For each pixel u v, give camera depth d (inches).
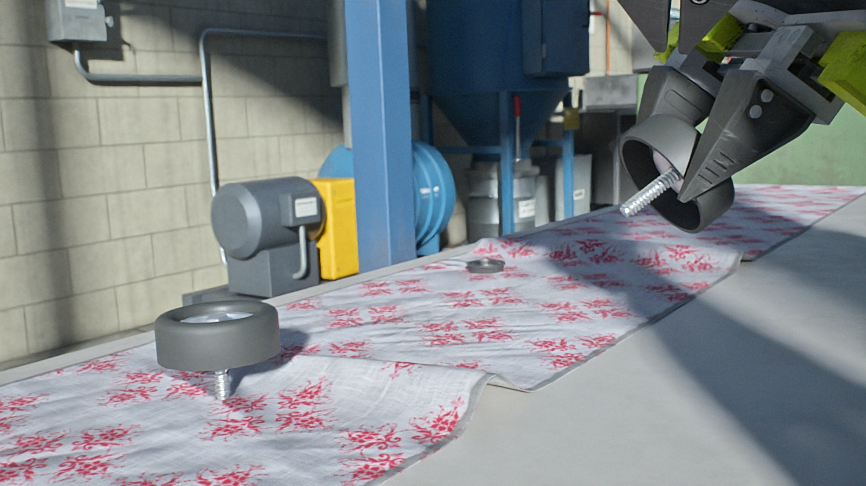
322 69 177.91
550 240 30.94
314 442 13.95
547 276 26.95
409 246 89.85
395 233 87.74
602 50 289.50
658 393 15.77
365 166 87.44
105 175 137.99
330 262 153.13
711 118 14.37
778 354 17.89
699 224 15.60
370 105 85.80
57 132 130.80
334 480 12.46
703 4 12.14
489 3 175.90
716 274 26.23
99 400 16.50
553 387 16.34
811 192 47.97
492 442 13.75
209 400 16.24
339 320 22.21
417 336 20.30
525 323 21.15
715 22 12.48
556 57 178.01
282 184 143.49
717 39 15.84
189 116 150.88
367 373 16.16
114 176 139.35
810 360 17.40
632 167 16.98
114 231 139.97
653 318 21.15
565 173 202.51
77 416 15.64
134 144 142.06
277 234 139.87
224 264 154.81
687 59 16.83
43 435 14.74
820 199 44.51
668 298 23.26
